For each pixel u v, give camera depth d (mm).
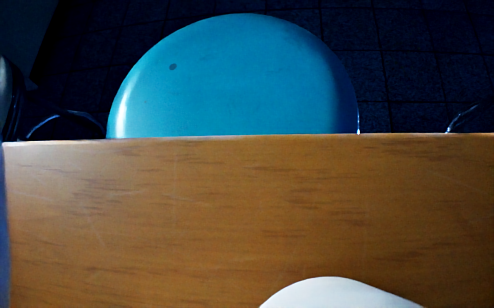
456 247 119
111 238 147
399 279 120
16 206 162
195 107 481
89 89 1394
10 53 1253
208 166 150
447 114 1080
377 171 136
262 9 1373
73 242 149
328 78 463
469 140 132
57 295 141
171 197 148
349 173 138
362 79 1183
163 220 145
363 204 133
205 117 473
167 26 1433
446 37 1182
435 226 124
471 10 1206
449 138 135
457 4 1227
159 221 146
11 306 143
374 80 1174
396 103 1130
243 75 486
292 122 448
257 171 146
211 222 141
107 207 152
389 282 120
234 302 129
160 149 157
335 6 1317
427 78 1139
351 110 453
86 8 1599
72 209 155
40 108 1419
